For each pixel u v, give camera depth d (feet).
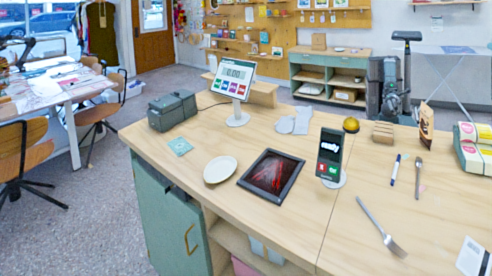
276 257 1.666
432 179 1.767
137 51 12.366
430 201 1.549
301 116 3.109
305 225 1.436
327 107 8.383
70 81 5.519
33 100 4.240
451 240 1.235
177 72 12.974
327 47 9.420
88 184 4.250
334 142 1.838
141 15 12.726
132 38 12.125
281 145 2.440
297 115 3.142
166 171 1.977
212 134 2.646
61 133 5.050
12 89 4.780
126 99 8.884
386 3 8.439
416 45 7.938
